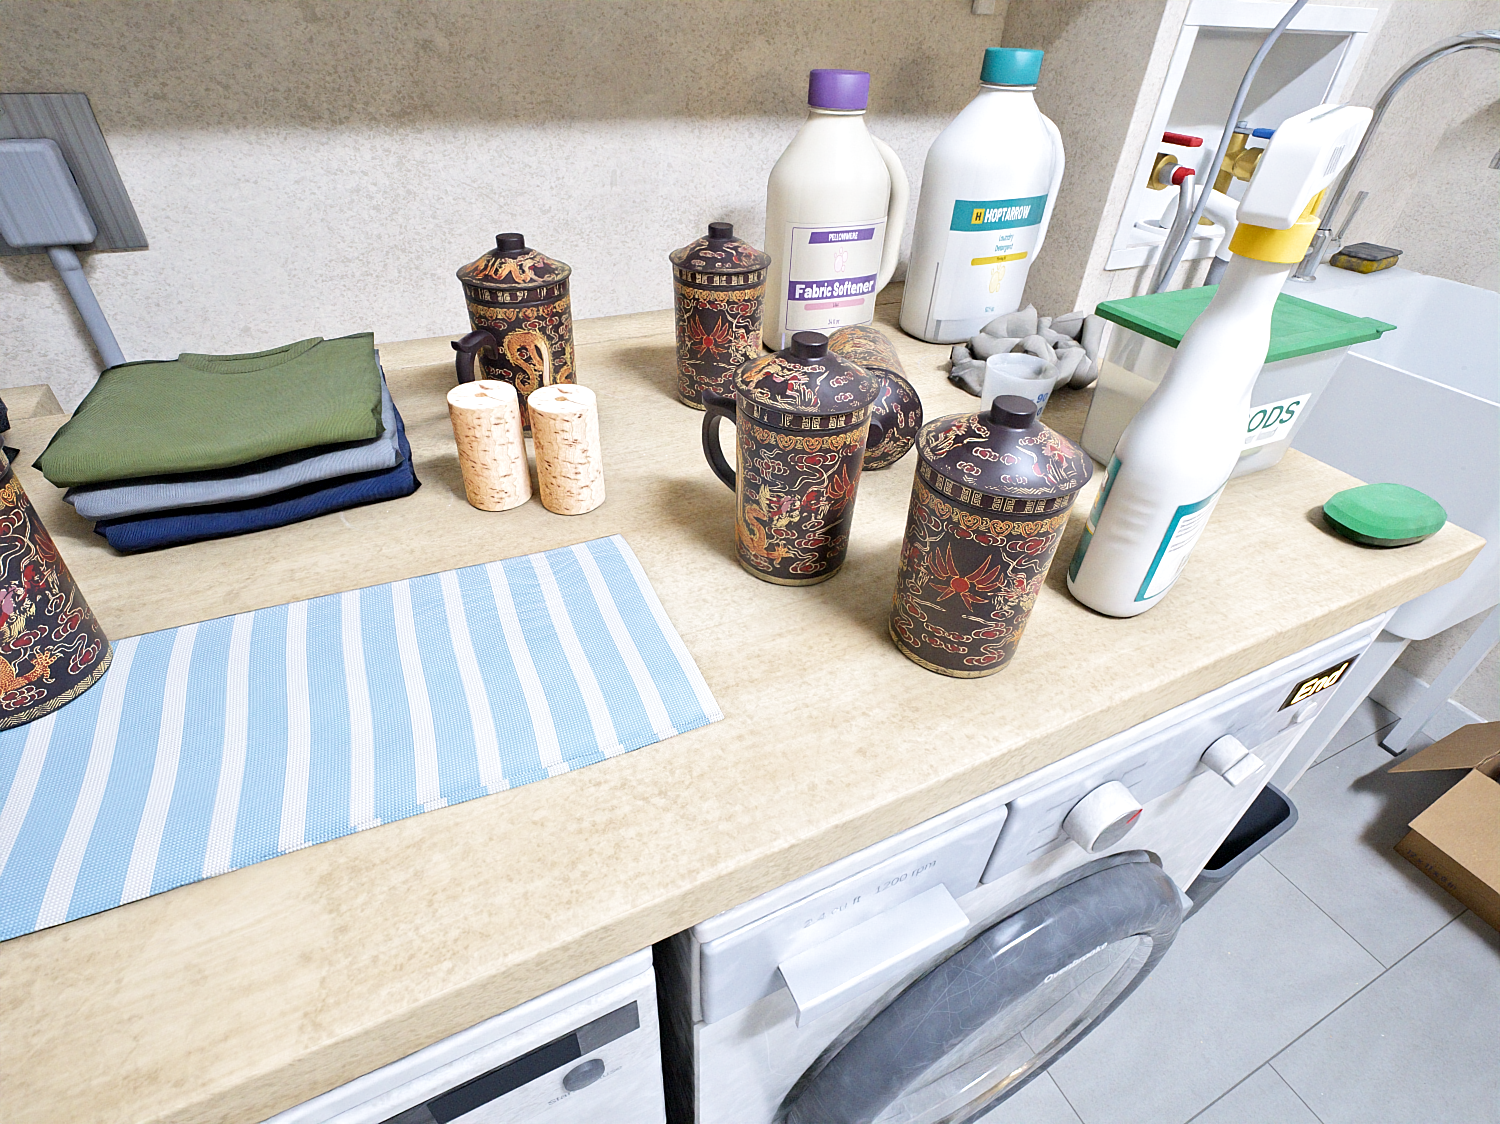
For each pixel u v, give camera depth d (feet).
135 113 1.959
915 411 1.849
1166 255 2.792
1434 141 4.469
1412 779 4.941
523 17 2.206
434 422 2.084
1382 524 1.713
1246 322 1.242
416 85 2.185
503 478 1.696
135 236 2.085
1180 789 2.009
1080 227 2.776
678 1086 1.937
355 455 1.649
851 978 1.405
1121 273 2.889
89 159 1.958
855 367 1.416
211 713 1.226
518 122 2.349
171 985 0.903
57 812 1.072
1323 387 1.884
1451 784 4.921
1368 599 1.645
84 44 1.851
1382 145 4.276
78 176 1.967
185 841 1.041
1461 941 4.075
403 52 2.130
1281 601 1.585
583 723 1.235
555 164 2.461
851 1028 2.011
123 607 1.434
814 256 2.356
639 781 1.162
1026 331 2.438
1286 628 1.523
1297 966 3.933
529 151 2.407
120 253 2.103
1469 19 4.007
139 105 1.954
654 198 2.661
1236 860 3.326
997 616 1.268
